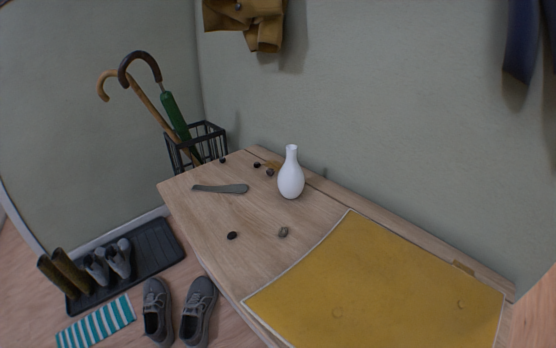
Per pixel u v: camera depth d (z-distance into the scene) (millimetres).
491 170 245
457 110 264
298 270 307
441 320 202
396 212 444
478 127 243
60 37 377
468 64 214
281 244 387
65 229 680
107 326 527
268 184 550
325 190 524
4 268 484
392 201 443
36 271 607
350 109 437
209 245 383
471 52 199
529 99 145
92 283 669
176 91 874
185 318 594
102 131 701
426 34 244
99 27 486
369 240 351
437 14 209
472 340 156
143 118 819
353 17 326
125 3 504
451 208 332
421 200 384
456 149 291
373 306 245
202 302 627
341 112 458
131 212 944
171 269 814
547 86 105
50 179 570
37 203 535
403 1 239
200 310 594
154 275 778
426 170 354
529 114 154
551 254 141
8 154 362
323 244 348
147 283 679
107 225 860
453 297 230
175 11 672
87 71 543
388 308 236
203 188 533
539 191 167
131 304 641
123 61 383
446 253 331
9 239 700
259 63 587
